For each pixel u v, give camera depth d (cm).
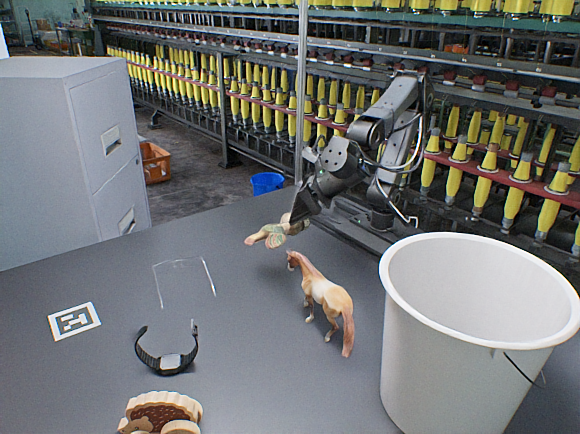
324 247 118.2
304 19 129.5
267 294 99.1
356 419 69.7
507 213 209.6
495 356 49.7
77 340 84.7
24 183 122.3
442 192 274.2
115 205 141.5
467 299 75.9
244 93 366.6
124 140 146.5
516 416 70.3
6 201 125.5
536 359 52.8
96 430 67.0
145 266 108.5
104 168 132.5
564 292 59.3
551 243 229.5
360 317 92.3
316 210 92.9
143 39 532.7
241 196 358.1
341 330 88.6
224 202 347.1
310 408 71.5
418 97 104.1
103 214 133.0
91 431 66.8
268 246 93.1
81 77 116.5
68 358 80.4
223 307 94.7
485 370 53.0
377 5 267.2
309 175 99.8
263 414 70.3
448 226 315.8
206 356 81.6
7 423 67.6
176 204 342.5
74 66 124.8
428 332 54.5
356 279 104.9
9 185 122.8
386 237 112.4
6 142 116.3
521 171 198.2
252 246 118.1
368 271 108.1
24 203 125.5
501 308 72.0
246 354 82.2
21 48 1399.6
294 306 95.4
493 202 250.6
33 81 107.8
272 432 67.3
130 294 98.2
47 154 117.5
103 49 621.7
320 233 125.2
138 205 161.6
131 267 108.0
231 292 99.5
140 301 96.0
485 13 184.2
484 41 282.7
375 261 111.9
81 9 1121.3
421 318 53.2
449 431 61.2
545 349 52.3
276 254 114.6
